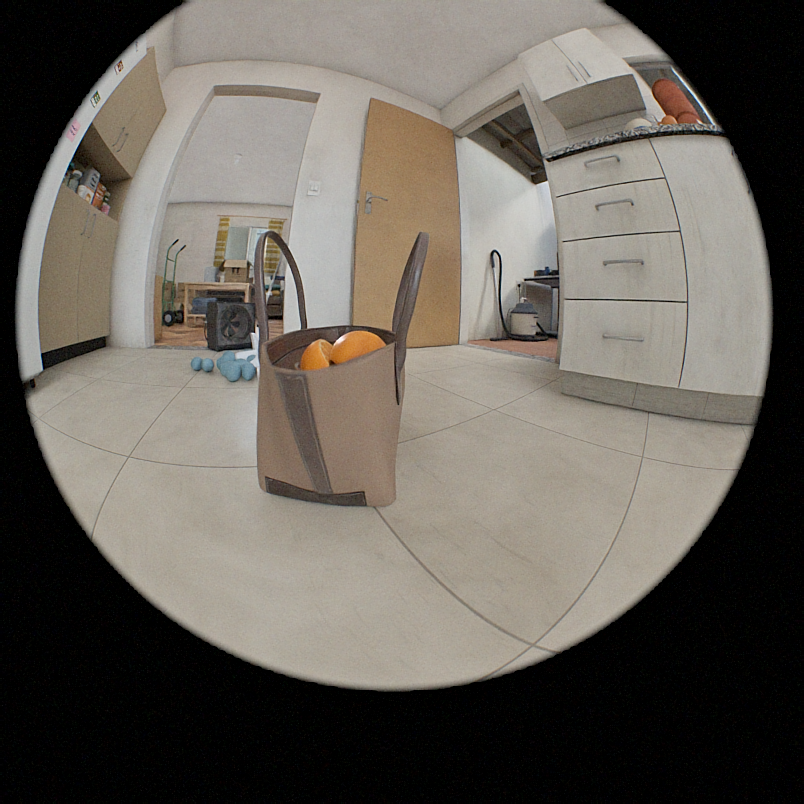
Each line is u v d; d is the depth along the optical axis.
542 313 2.978
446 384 0.868
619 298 0.470
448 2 0.492
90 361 0.408
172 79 0.543
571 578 0.074
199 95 0.799
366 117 1.555
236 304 1.296
